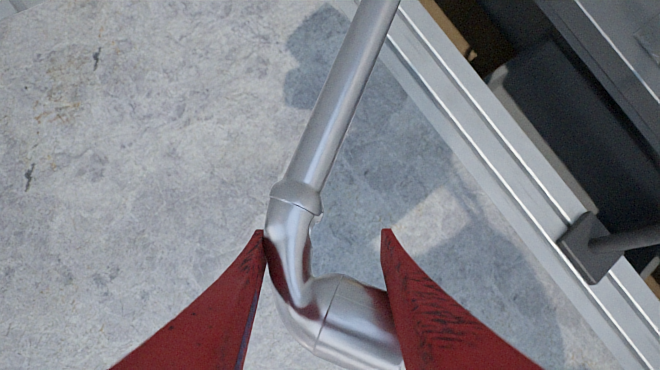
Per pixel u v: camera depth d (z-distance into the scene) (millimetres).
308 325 145
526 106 1416
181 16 486
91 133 430
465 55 1441
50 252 394
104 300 394
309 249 158
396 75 537
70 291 390
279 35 510
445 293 117
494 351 92
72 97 434
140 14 475
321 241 457
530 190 540
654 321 534
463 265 489
